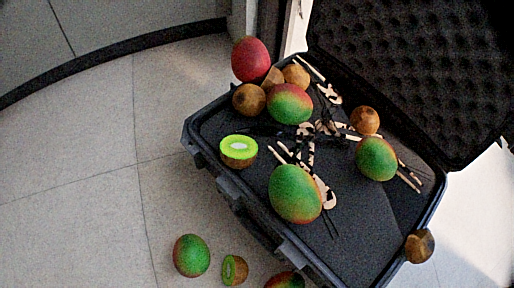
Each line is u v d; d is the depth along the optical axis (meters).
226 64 0.676
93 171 0.539
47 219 0.486
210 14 0.607
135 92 0.638
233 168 0.392
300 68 0.436
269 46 0.611
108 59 0.695
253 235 0.440
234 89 0.458
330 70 0.490
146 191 0.520
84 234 0.476
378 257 0.344
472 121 0.310
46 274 0.430
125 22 0.546
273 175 0.328
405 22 0.309
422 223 0.353
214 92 0.632
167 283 0.442
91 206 0.503
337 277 0.325
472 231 0.464
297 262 0.336
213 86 0.641
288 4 0.483
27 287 0.409
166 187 0.524
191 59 0.688
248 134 0.434
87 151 0.562
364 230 0.363
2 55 0.434
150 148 0.564
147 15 0.552
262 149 0.422
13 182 0.524
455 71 0.278
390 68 0.396
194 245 0.396
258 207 0.367
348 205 0.381
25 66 0.510
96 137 0.579
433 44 0.292
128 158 0.553
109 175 0.535
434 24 0.272
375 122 0.413
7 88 0.531
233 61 0.429
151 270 0.451
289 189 0.307
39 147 0.570
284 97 0.374
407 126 0.423
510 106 0.216
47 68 0.556
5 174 0.534
